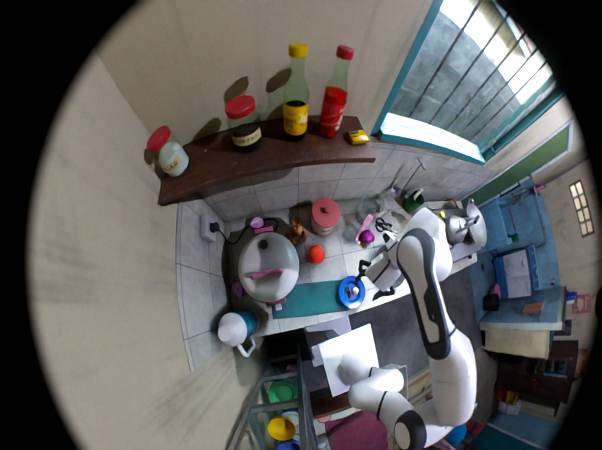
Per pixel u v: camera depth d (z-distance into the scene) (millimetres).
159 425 152
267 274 555
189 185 308
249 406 578
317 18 143
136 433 92
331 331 1506
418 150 569
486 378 1661
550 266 899
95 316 101
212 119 304
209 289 561
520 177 746
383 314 1659
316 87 305
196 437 234
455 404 185
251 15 114
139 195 232
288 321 786
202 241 556
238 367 659
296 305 802
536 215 1117
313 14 134
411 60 220
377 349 1584
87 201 91
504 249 1970
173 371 264
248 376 743
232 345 514
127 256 197
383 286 529
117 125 121
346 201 938
